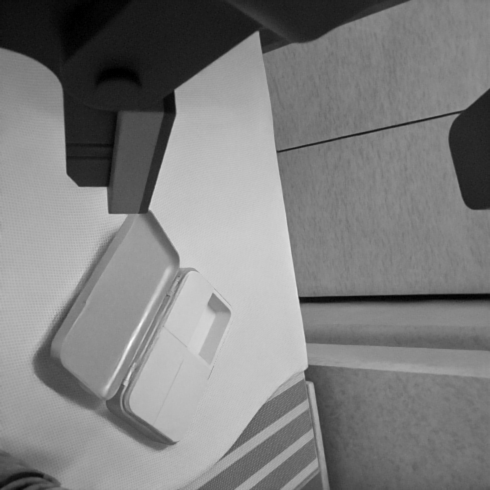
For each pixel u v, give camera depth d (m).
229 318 0.330
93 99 0.065
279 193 0.400
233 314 0.332
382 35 1.053
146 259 0.292
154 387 0.282
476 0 0.945
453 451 0.389
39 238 0.257
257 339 0.371
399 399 0.408
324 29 0.050
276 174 0.398
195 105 0.343
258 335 0.372
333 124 1.145
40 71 0.264
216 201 0.351
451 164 1.013
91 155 0.087
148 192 0.093
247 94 0.380
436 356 0.774
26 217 0.253
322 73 1.142
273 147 0.397
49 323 0.257
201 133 0.346
